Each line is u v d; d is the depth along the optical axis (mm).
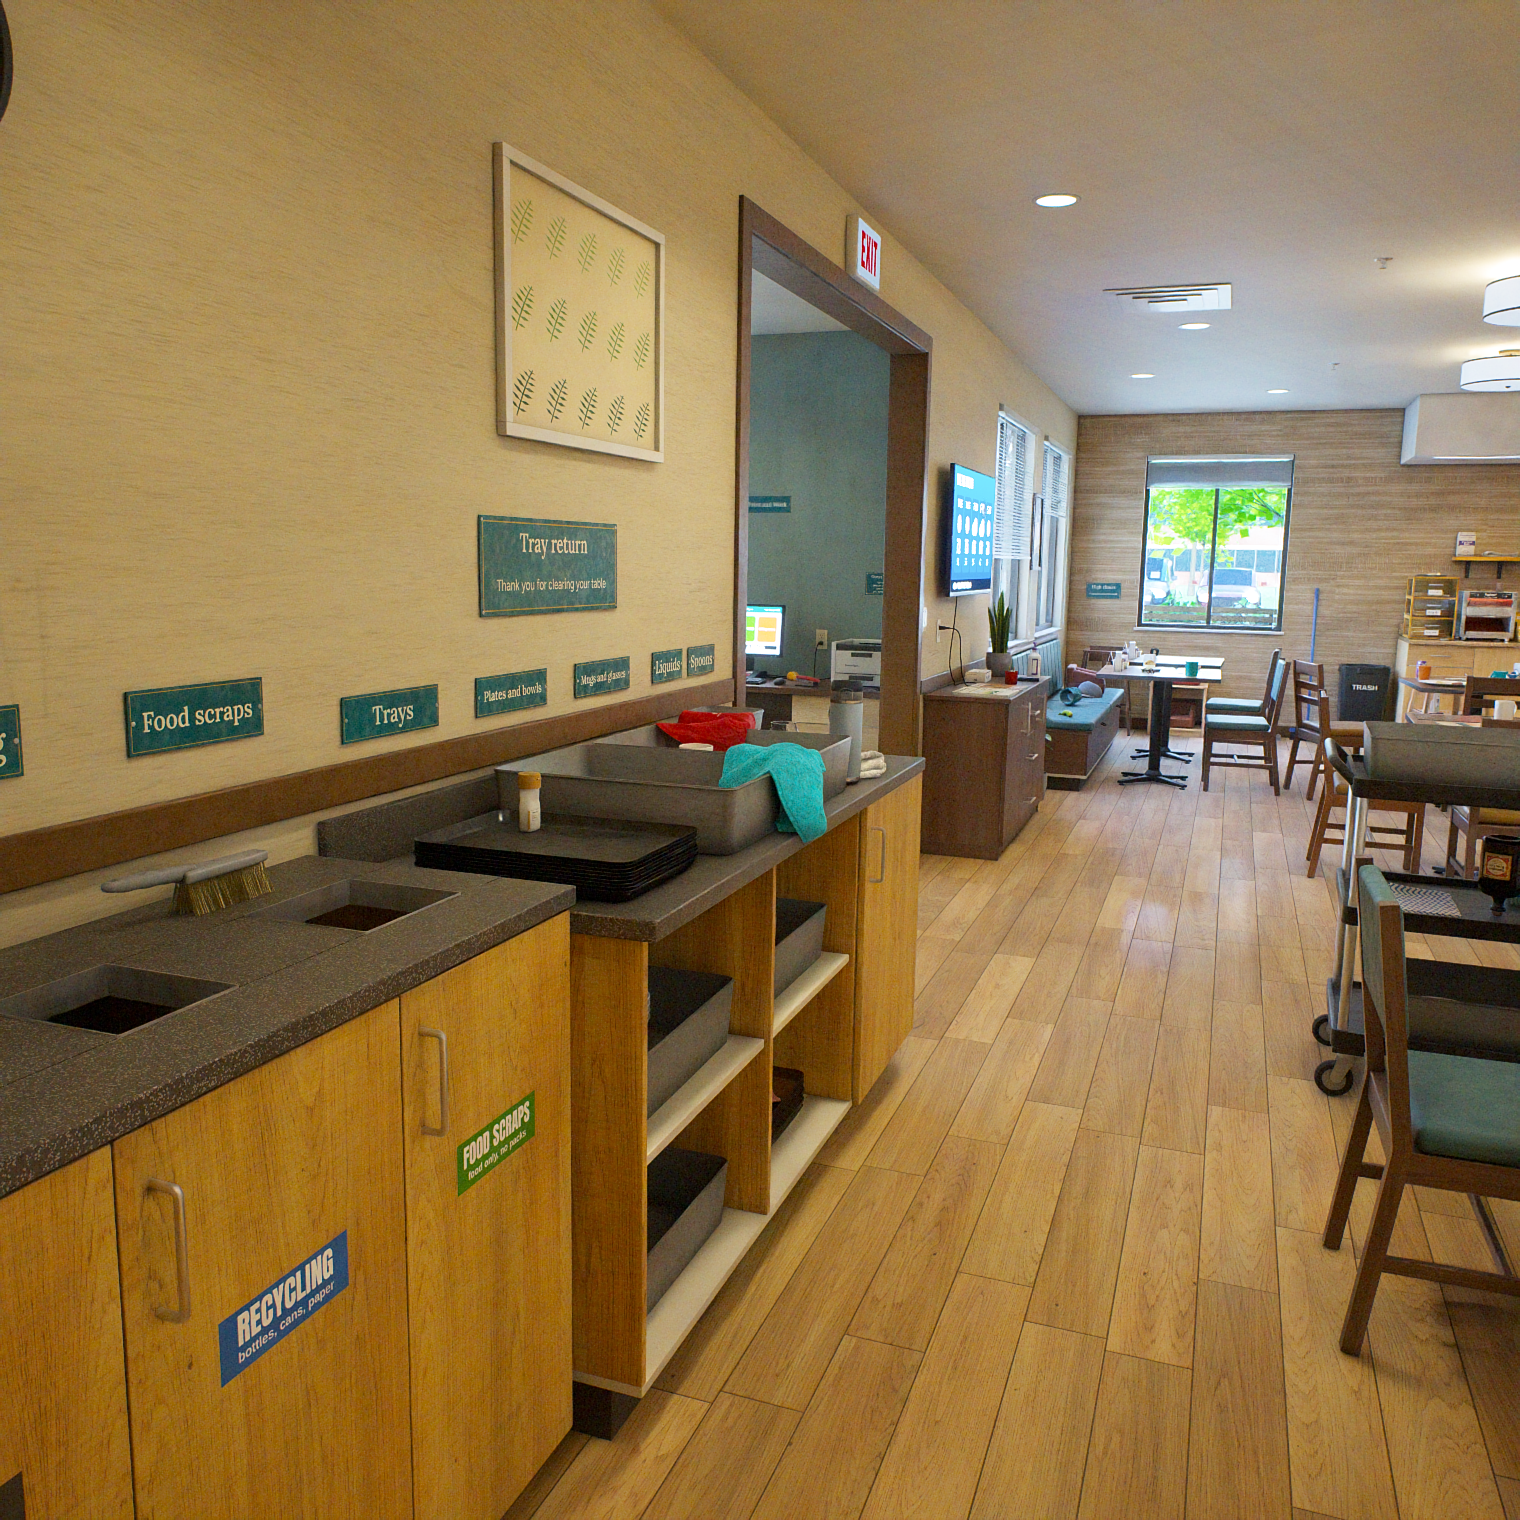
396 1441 1592
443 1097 1578
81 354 1633
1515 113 3682
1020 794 6697
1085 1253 2704
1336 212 4733
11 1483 1067
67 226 1601
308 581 2061
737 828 2365
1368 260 5459
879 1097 3475
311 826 2108
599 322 2897
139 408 1724
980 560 6984
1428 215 4753
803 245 4138
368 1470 1541
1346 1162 2700
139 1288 1184
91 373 1649
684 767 2758
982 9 3050
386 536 2242
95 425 1660
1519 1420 2194
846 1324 2439
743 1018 2562
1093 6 3024
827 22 3138
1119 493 11237
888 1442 2115
